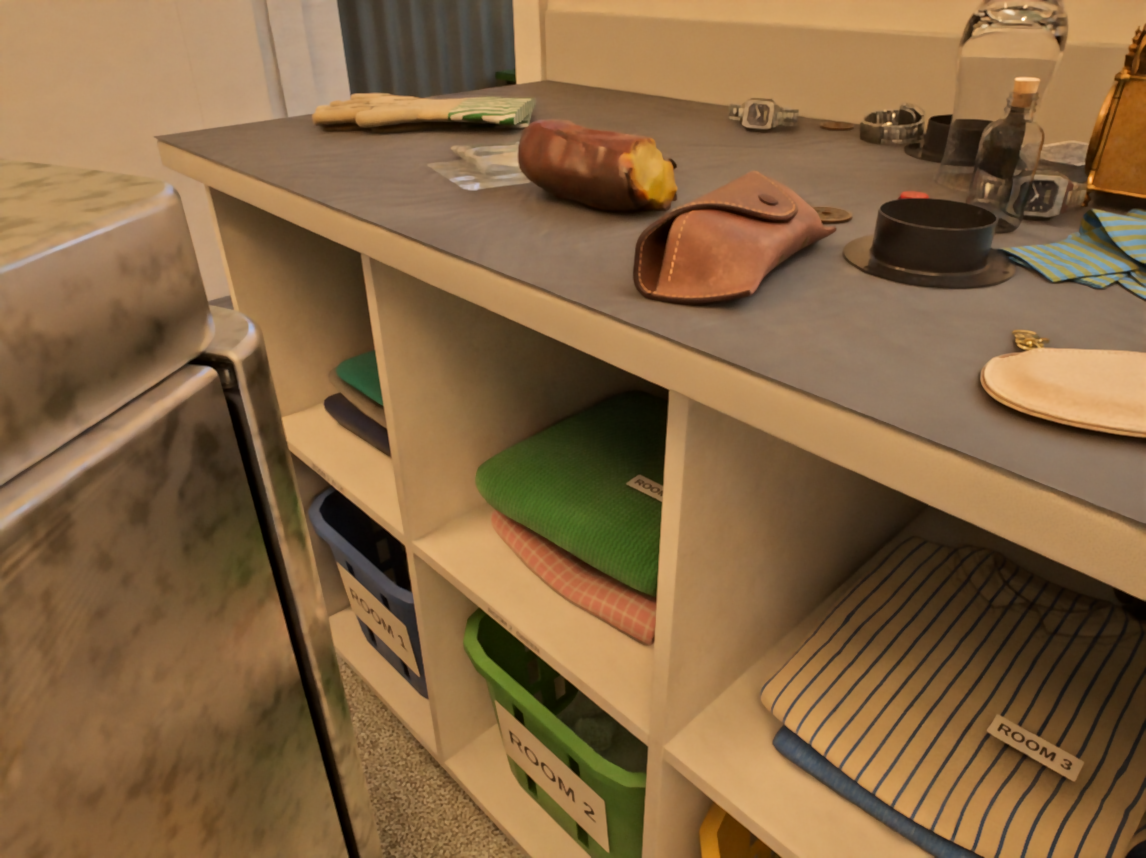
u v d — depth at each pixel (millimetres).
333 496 1231
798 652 670
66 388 374
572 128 630
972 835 545
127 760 423
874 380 385
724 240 462
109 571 394
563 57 1222
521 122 928
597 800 878
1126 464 321
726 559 619
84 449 379
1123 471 317
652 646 762
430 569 941
